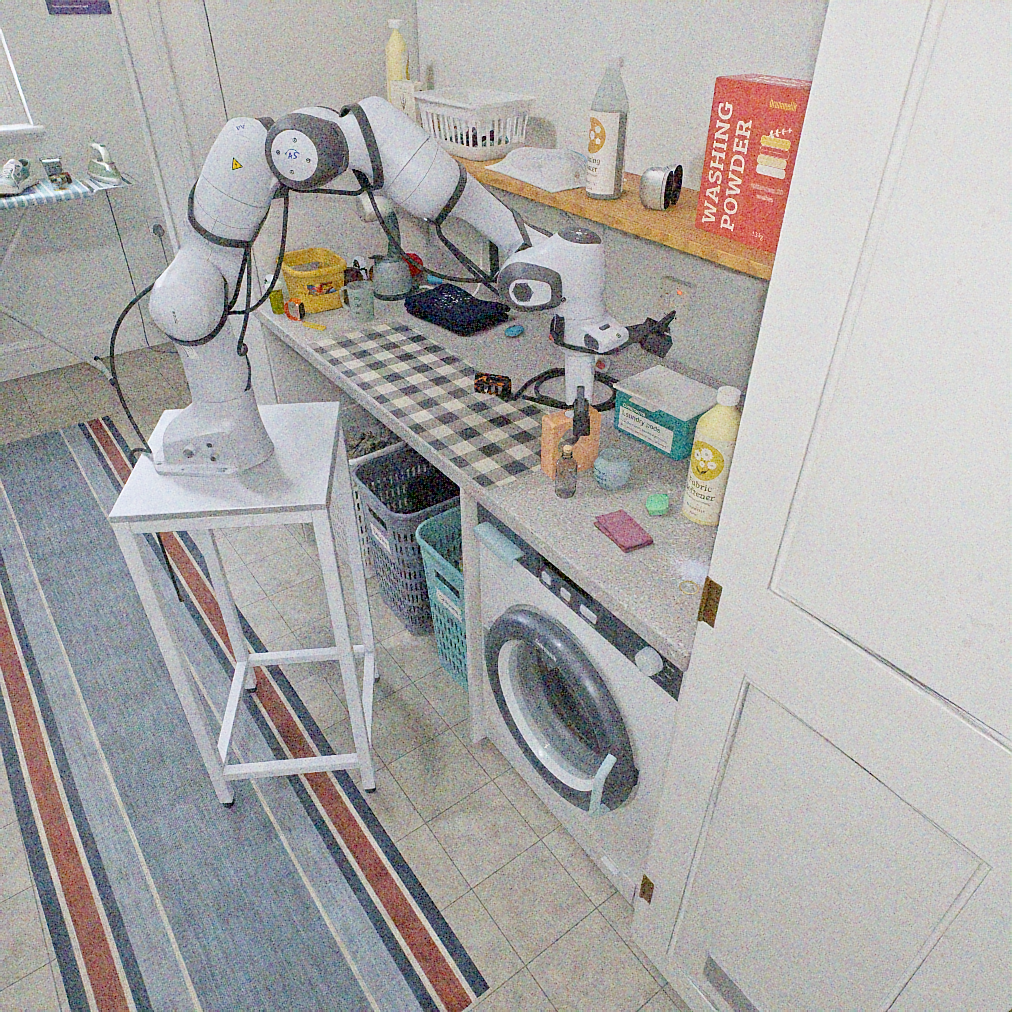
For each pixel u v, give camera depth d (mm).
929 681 772
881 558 766
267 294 1266
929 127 592
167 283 1192
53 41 3252
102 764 1959
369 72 2072
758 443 833
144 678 2193
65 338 3814
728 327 1586
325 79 2012
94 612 2413
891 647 795
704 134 1469
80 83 3376
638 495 1399
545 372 1781
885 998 995
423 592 2223
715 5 1356
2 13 3113
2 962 1576
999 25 533
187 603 2448
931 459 687
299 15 1903
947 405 658
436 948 1597
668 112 1518
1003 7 528
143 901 1674
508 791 1903
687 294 1612
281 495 1378
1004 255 581
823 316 715
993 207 576
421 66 2142
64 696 2139
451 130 1744
